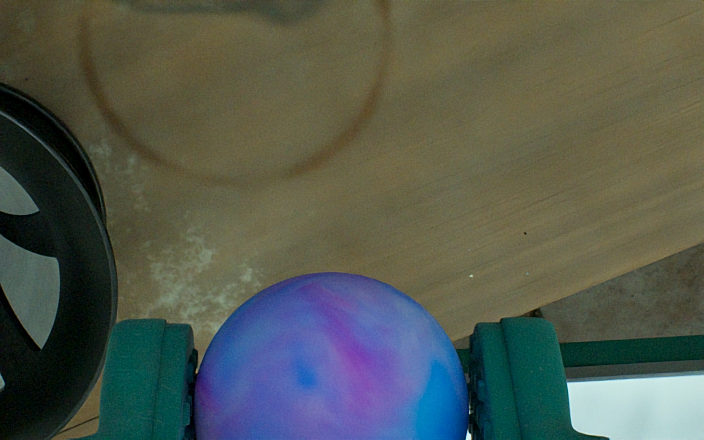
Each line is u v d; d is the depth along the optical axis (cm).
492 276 53.6
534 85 51.9
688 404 71.7
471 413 23.4
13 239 49.1
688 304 140.0
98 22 51.4
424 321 21.7
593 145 52.4
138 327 22.3
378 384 20.7
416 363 21.0
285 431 20.6
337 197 52.9
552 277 53.6
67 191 44.4
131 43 51.6
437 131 52.3
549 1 51.2
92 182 50.7
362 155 52.5
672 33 51.4
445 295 53.7
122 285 53.7
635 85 51.9
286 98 52.0
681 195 52.8
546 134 52.3
